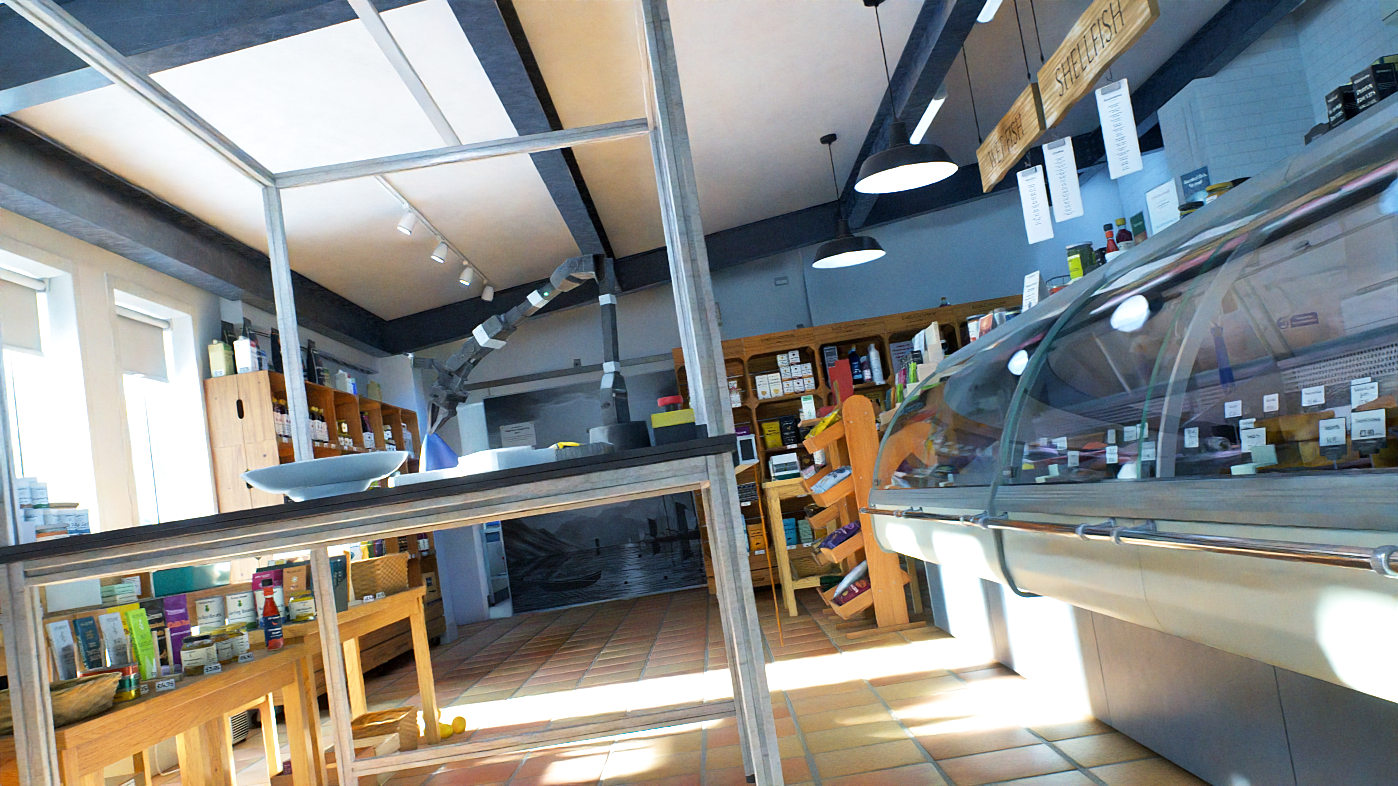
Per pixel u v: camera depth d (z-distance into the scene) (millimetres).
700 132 6593
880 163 5062
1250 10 6660
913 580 6351
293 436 3312
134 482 5123
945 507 3889
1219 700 2420
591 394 10632
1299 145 7322
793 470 7506
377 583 4275
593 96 5594
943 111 7521
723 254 9261
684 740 3952
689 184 1856
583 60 5131
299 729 3213
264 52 4259
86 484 4785
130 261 5425
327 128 5106
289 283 3376
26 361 4830
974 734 3391
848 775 3162
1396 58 2342
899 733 3555
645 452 1817
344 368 8535
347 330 8217
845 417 5851
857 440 5842
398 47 2669
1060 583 2712
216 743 3329
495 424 10612
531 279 9102
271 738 4182
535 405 10625
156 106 2674
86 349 4888
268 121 4865
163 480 5909
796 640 6017
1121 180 10619
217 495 5947
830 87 6424
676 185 1856
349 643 4663
